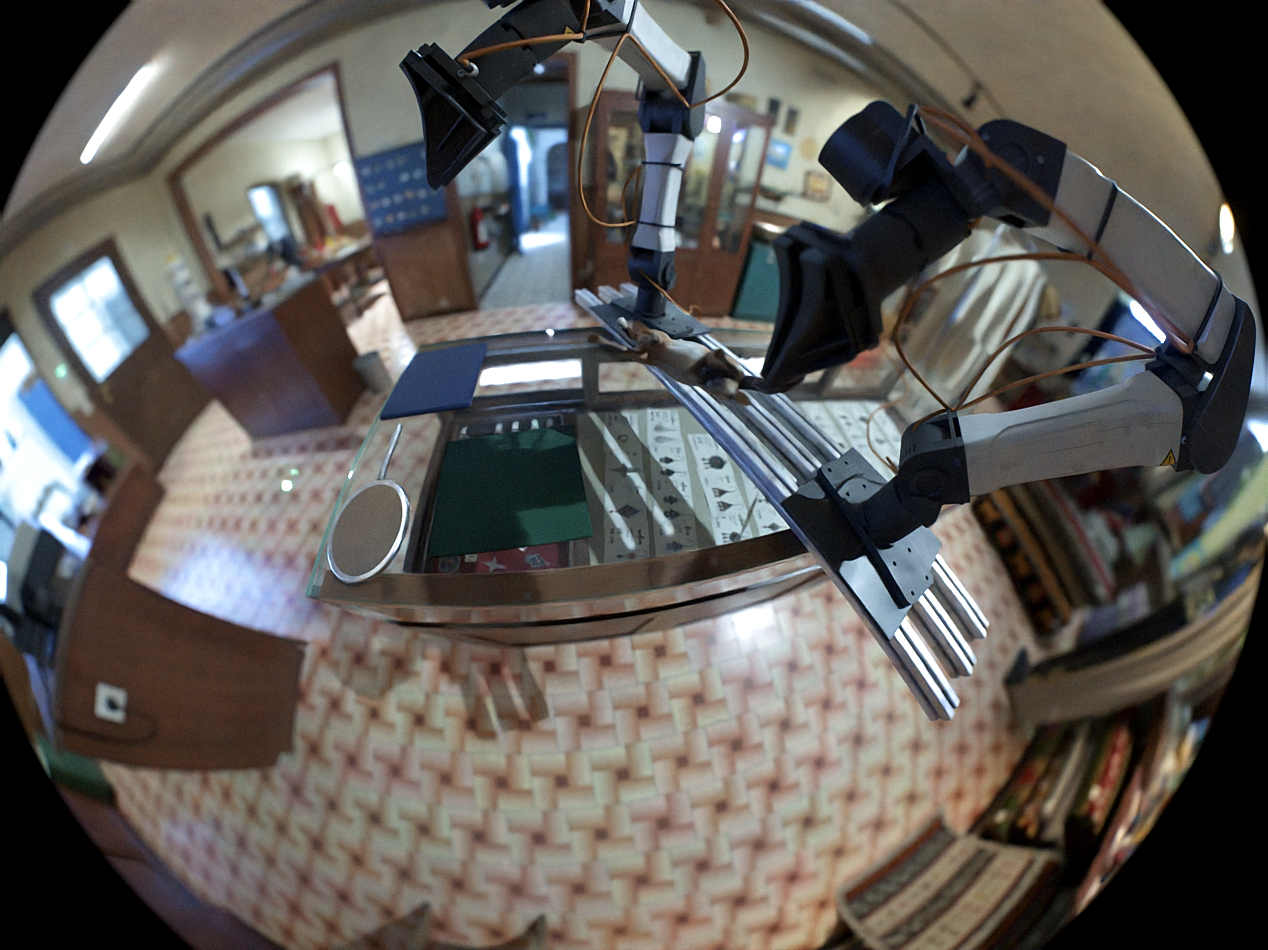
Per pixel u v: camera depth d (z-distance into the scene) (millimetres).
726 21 873
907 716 614
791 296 185
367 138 1172
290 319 1008
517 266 3716
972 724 481
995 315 813
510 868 361
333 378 1409
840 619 936
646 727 722
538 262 3845
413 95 1055
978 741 414
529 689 785
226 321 807
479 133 159
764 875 329
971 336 1032
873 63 802
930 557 243
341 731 542
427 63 101
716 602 477
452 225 1926
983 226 1868
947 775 378
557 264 3755
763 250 2106
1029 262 526
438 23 681
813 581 716
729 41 1006
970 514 1252
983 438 138
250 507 1040
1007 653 628
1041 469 100
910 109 69
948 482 163
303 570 905
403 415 402
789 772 577
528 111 2938
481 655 841
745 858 386
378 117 1084
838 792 488
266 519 1019
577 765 629
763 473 333
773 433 379
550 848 429
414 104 1111
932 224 104
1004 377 2412
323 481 1237
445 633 435
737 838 442
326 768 429
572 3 98
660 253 434
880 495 250
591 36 148
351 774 450
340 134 2355
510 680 797
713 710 754
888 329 2816
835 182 1878
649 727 722
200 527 856
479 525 300
